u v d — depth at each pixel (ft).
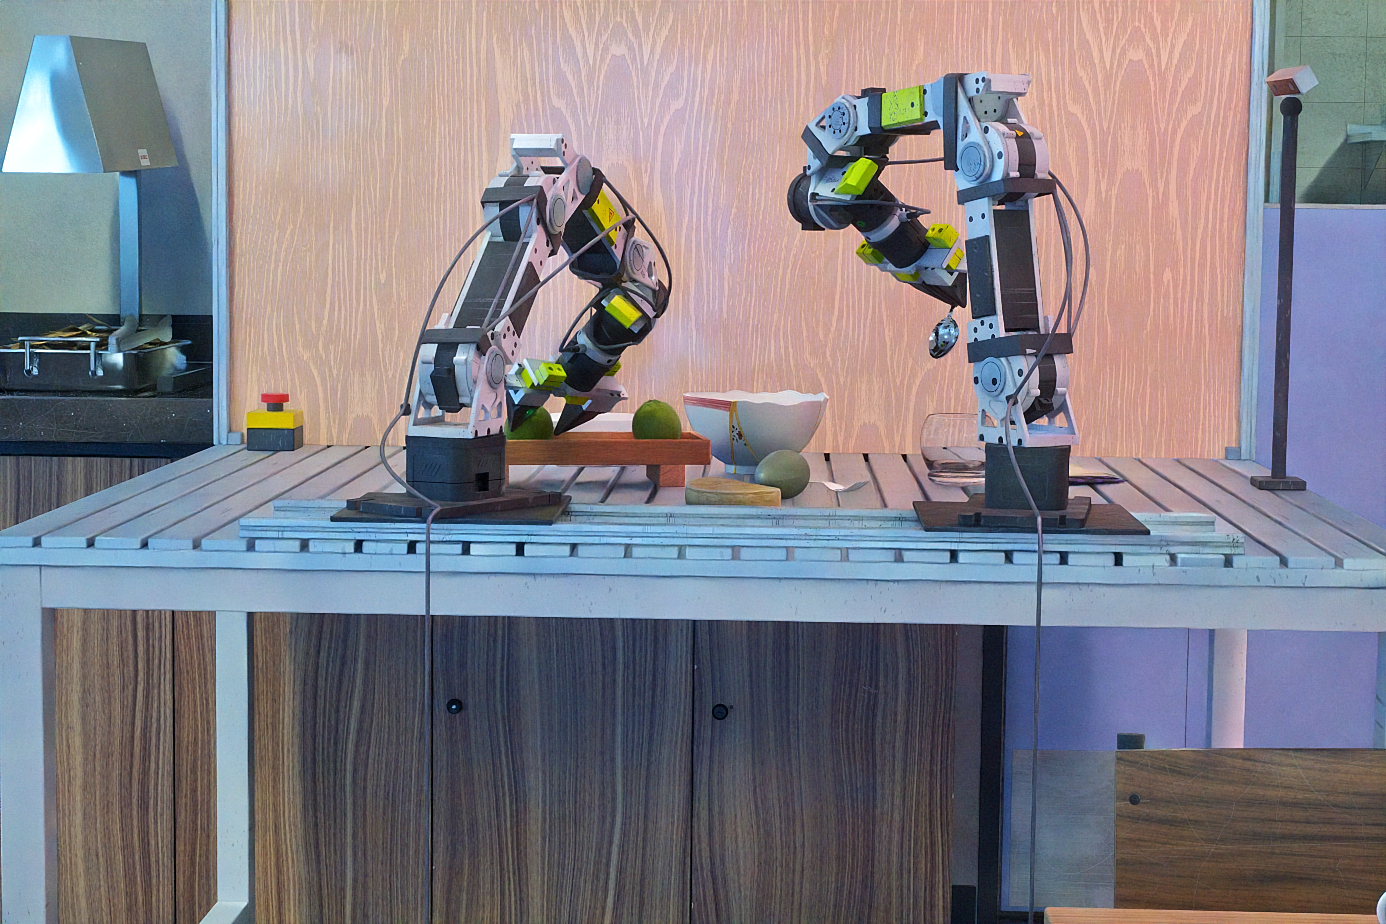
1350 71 25.142
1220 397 11.686
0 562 8.425
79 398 12.157
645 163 11.686
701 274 11.724
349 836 12.602
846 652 12.402
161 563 8.404
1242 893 6.164
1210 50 11.541
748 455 10.633
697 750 12.481
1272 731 14.265
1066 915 5.575
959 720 14.158
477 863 12.585
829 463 11.667
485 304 8.839
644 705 12.472
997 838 14.197
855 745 12.443
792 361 11.745
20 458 12.500
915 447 11.761
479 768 12.539
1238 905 6.161
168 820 12.636
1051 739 14.326
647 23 11.626
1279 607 8.311
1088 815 14.354
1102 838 14.362
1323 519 9.398
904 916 12.511
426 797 8.237
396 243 11.764
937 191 11.647
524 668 12.482
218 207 11.730
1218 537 8.303
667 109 11.659
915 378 11.731
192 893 12.666
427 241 11.757
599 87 11.661
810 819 12.487
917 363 11.724
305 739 12.566
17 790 8.529
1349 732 14.246
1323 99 25.179
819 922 12.533
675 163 11.681
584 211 9.407
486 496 8.623
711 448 10.711
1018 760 14.343
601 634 12.449
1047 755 14.333
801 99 11.632
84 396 12.199
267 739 12.575
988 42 11.576
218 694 11.809
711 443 10.678
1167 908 6.141
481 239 11.747
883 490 10.160
